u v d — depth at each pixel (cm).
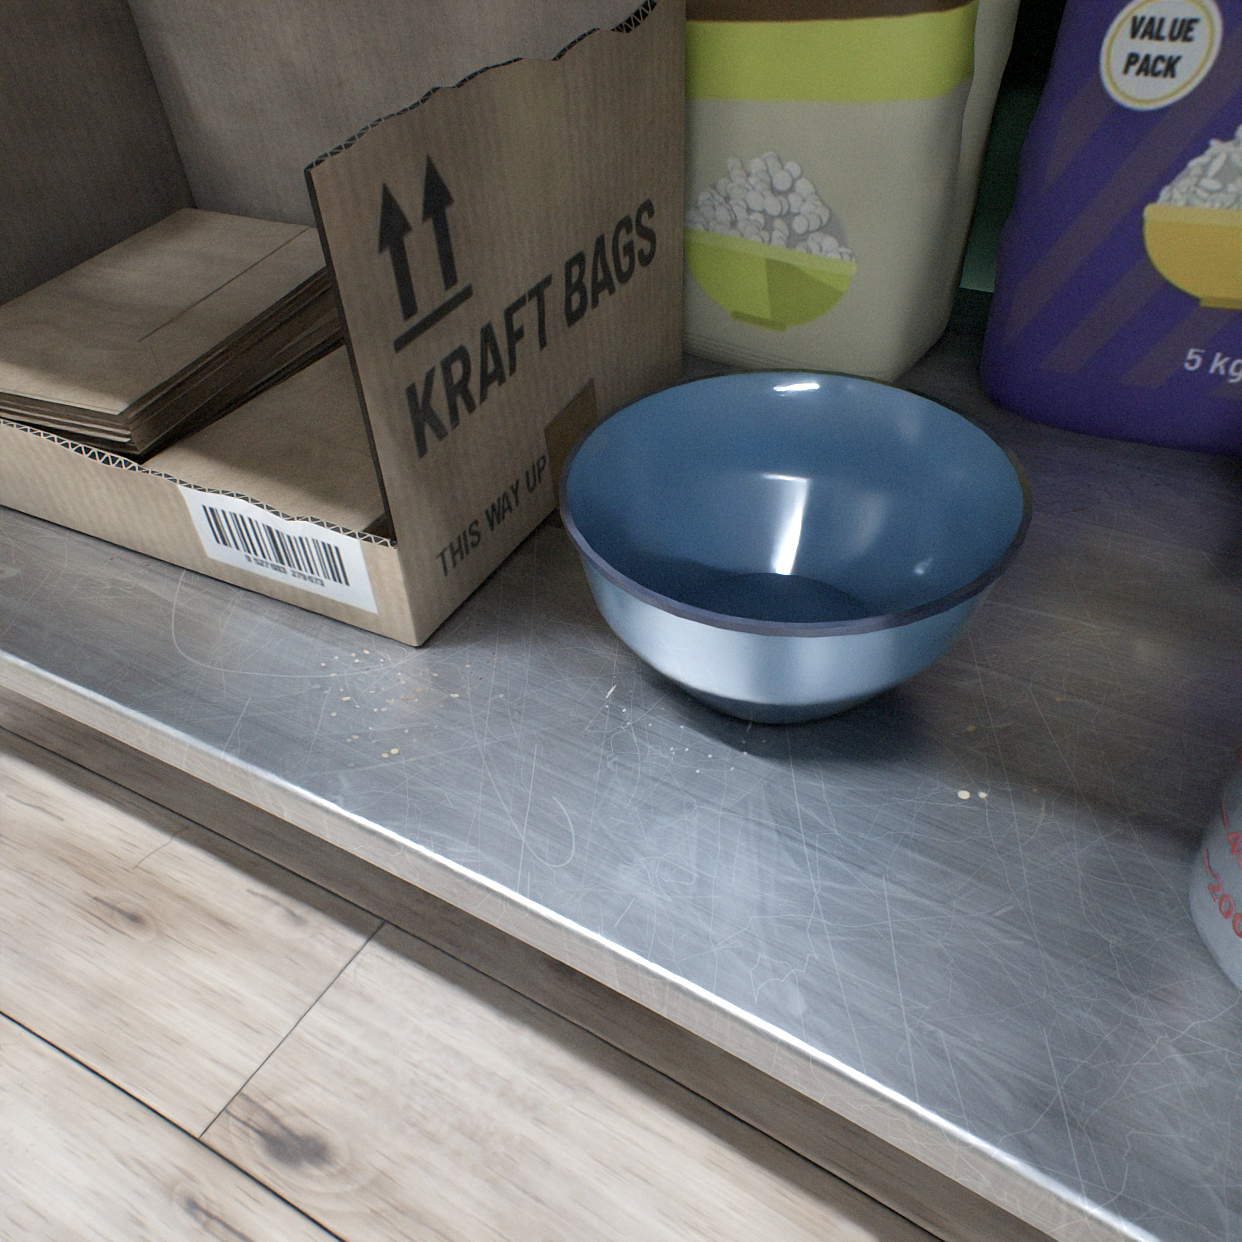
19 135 63.1
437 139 38.9
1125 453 56.1
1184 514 52.0
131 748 75.8
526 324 47.2
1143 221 50.0
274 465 52.3
